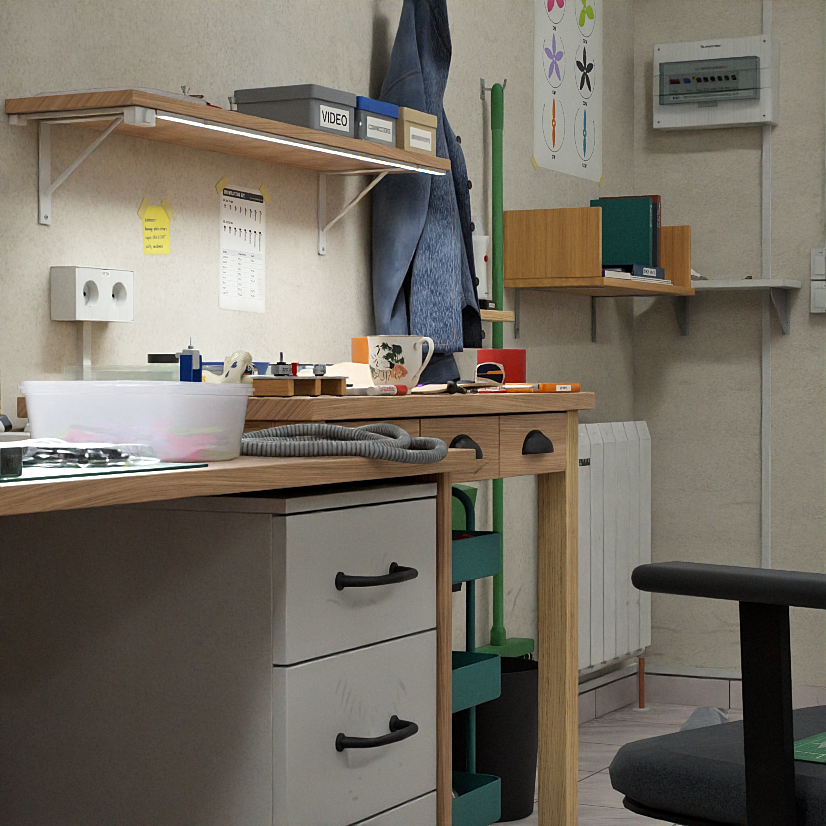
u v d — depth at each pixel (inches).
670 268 188.80
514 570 173.99
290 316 139.15
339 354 145.50
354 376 128.42
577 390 135.94
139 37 122.51
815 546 191.95
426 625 93.82
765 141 193.00
